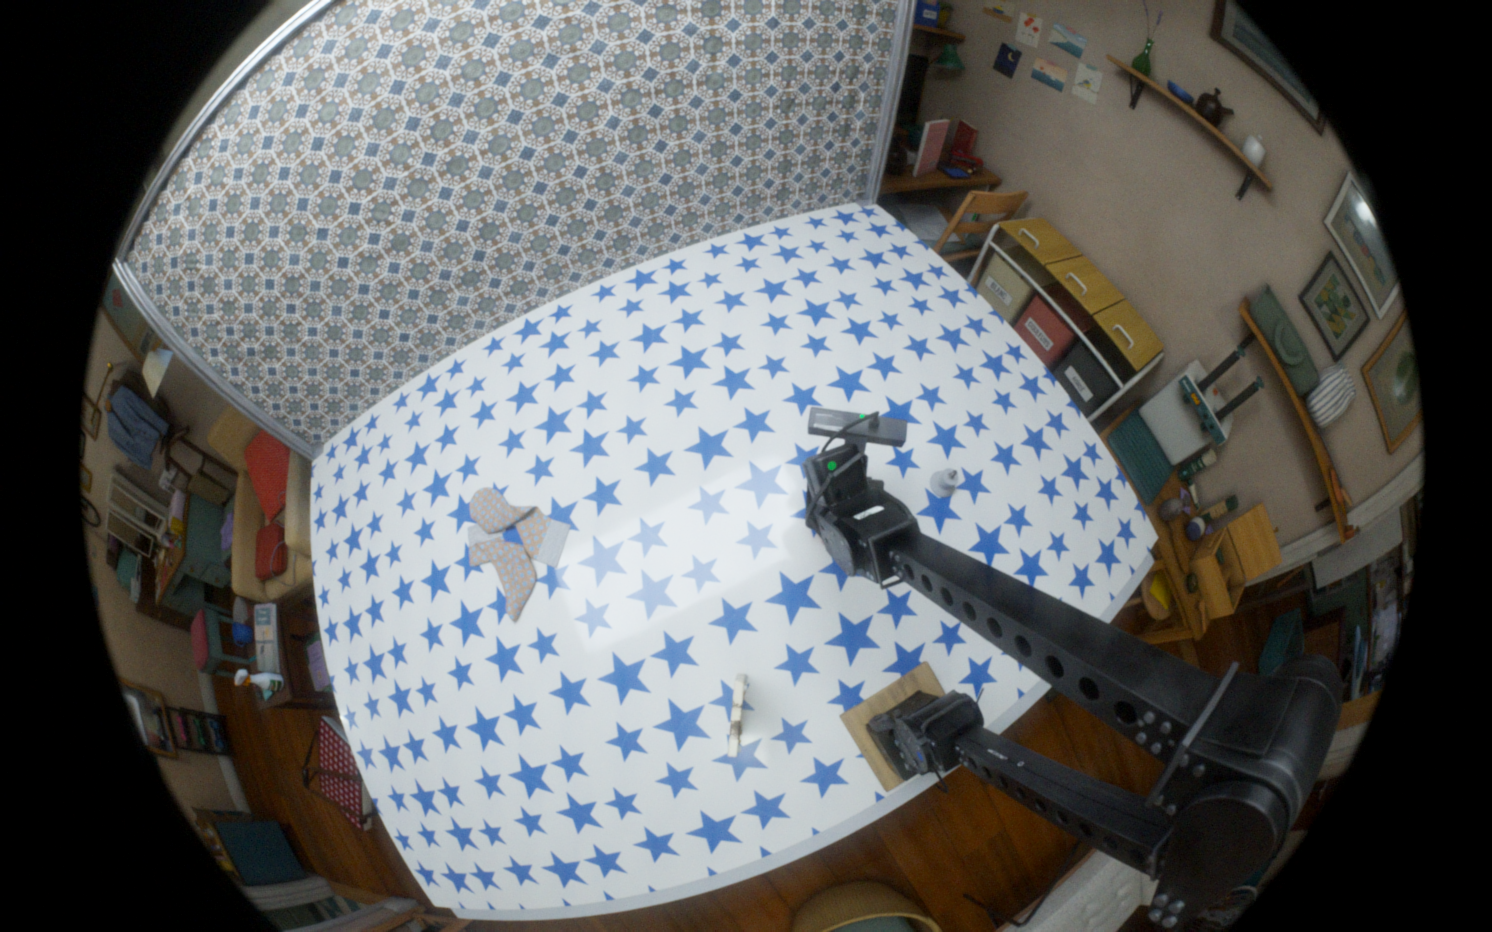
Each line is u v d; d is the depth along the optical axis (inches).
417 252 21.98
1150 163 26.01
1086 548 24.13
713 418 28.41
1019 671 21.01
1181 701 3.43
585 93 19.14
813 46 21.54
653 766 19.30
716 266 34.92
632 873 15.91
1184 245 28.14
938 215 61.14
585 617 22.93
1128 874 17.64
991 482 26.39
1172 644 45.71
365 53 7.03
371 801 29.54
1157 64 13.84
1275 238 13.32
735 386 29.48
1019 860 33.60
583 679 21.36
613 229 30.71
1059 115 33.92
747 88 23.79
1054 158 39.88
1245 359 25.42
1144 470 40.74
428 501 25.81
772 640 22.54
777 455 27.27
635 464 27.04
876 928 26.47
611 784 18.65
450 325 29.16
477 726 19.46
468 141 17.62
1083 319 49.42
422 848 14.11
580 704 20.70
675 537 25.05
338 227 15.68
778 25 19.04
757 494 26.18
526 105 17.76
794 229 37.39
